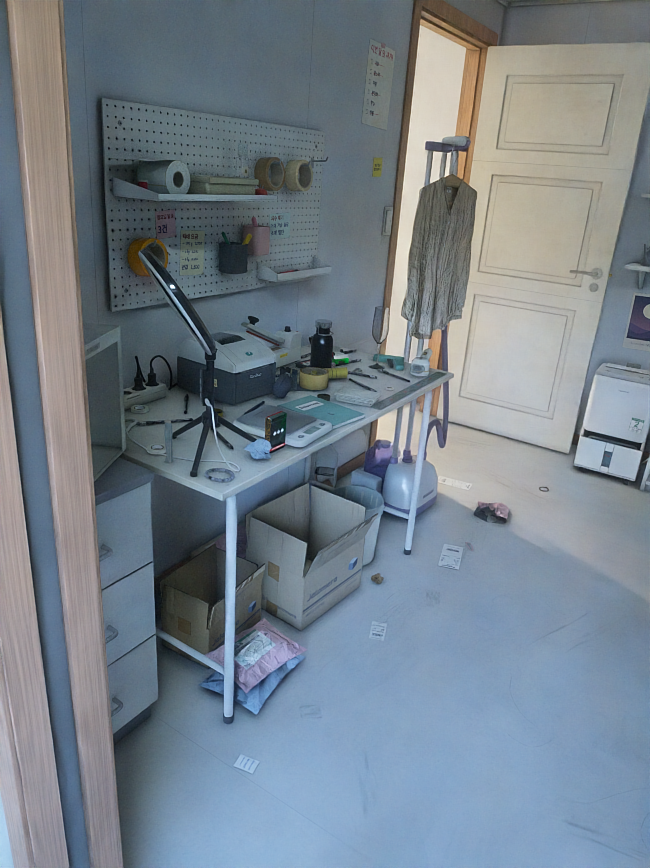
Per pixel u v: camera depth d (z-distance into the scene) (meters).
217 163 1.935
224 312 2.166
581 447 3.375
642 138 3.199
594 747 1.740
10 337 0.743
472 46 3.283
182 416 1.779
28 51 0.664
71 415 0.830
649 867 1.431
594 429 3.316
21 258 0.729
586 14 3.182
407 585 2.384
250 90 1.996
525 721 1.811
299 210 2.328
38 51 0.672
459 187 2.480
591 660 2.066
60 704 0.960
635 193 3.282
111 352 1.469
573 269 3.367
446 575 2.461
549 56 3.151
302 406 1.883
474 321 3.750
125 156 1.661
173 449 1.573
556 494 3.173
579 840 1.484
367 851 1.429
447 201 2.430
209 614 2.141
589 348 3.428
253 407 1.855
